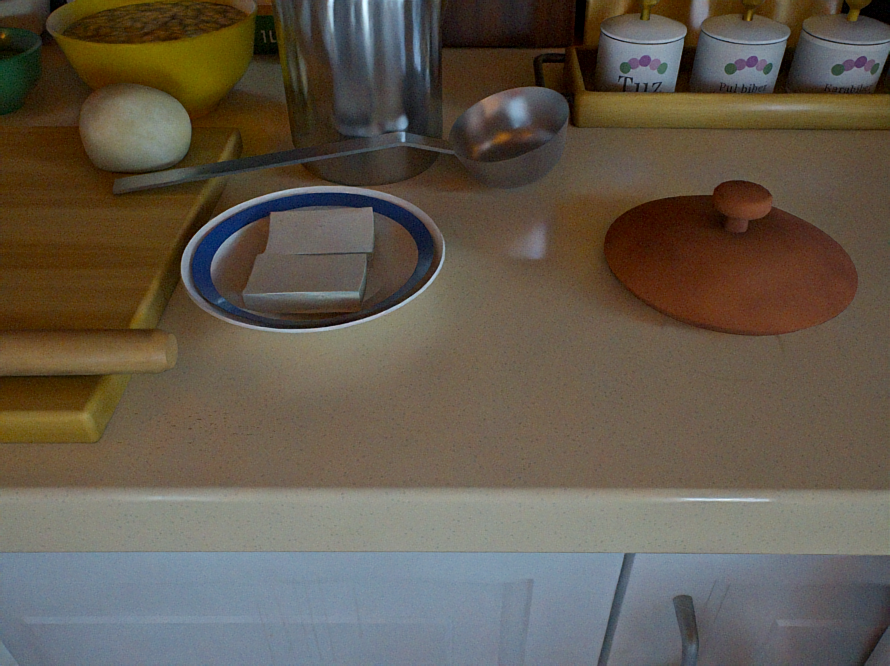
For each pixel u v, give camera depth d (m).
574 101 0.589
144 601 0.426
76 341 0.333
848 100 0.574
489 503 0.320
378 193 0.474
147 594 0.425
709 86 0.606
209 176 0.477
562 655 0.450
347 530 0.333
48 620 0.431
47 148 0.526
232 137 0.542
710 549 0.340
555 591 0.406
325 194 0.476
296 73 0.489
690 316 0.396
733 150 0.566
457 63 0.710
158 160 0.491
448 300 0.422
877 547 0.338
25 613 0.430
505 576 0.397
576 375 0.374
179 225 0.447
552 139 0.479
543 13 0.719
